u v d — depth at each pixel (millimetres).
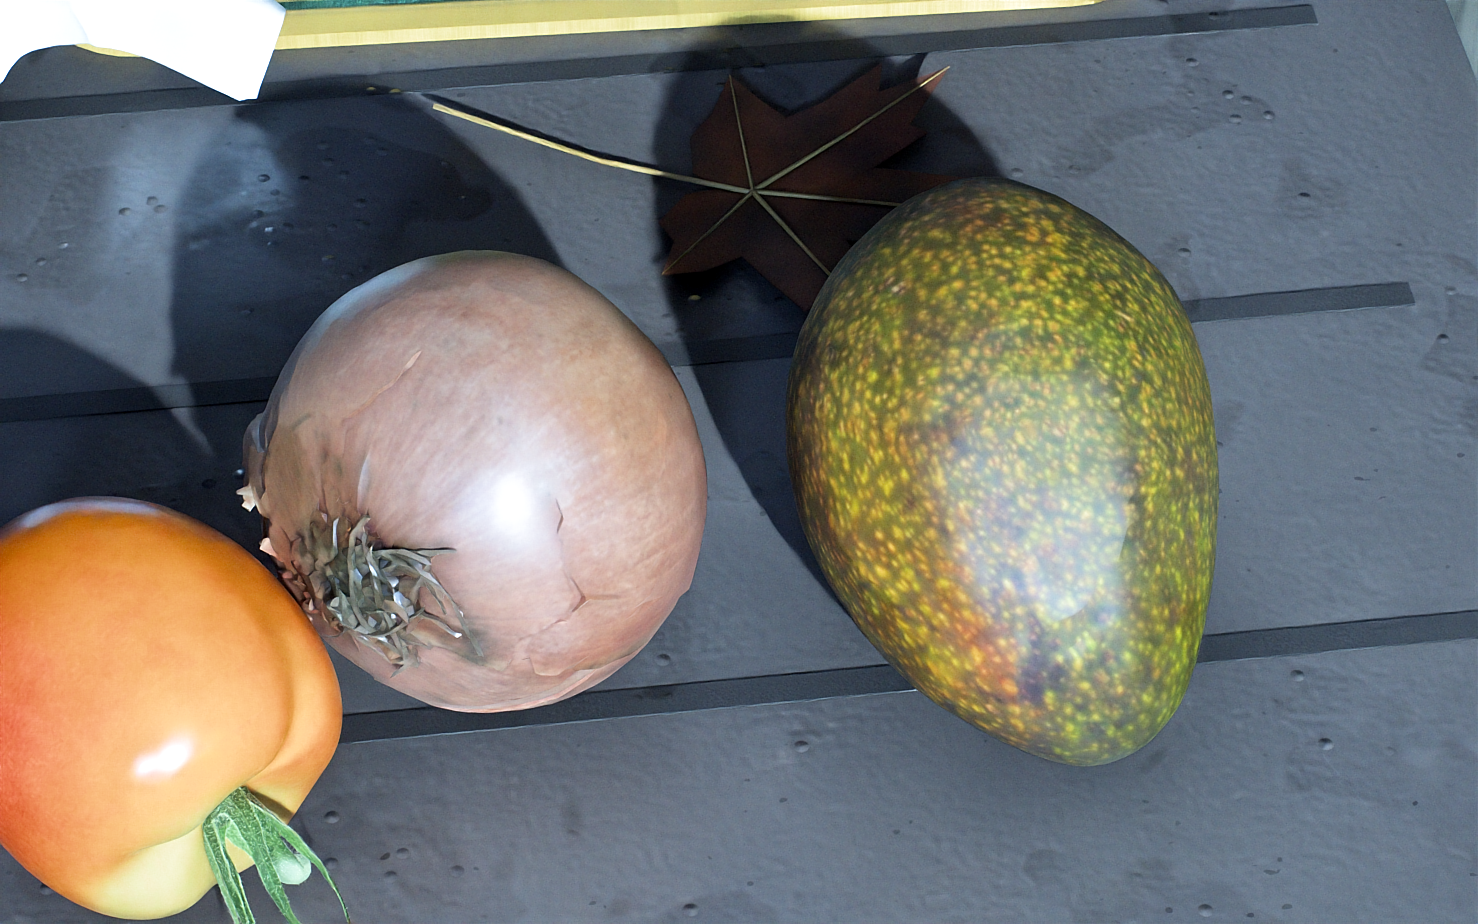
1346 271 787
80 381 758
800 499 688
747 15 837
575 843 680
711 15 836
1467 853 683
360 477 656
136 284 778
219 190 798
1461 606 724
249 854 658
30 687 632
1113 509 663
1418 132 818
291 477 666
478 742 696
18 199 795
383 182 800
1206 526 679
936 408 662
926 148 811
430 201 797
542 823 683
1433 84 829
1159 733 701
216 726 630
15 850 646
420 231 790
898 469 664
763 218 792
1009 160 809
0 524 731
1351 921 672
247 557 657
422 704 702
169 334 768
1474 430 756
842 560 676
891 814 686
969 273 669
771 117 812
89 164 803
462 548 653
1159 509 668
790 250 784
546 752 695
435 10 834
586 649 667
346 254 785
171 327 769
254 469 678
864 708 703
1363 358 770
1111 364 665
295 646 647
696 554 683
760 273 779
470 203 796
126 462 743
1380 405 761
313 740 648
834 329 677
